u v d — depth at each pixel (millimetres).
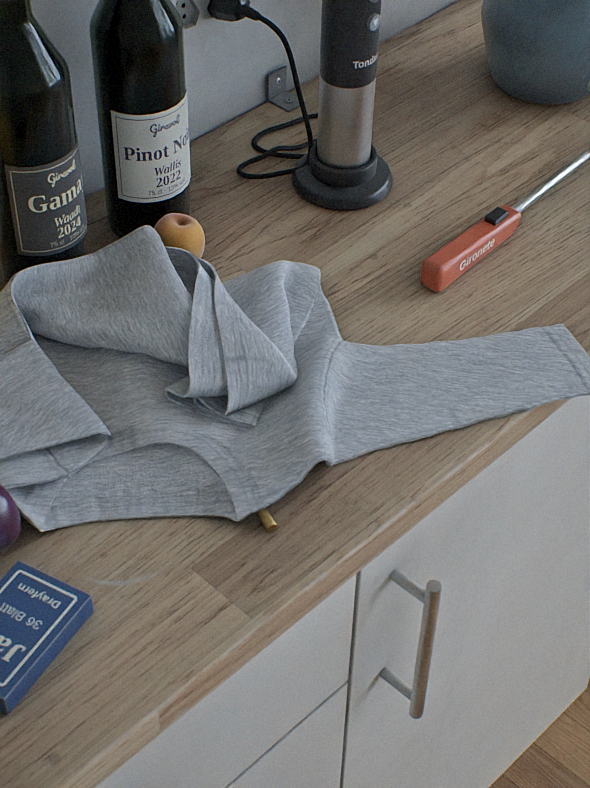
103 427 1004
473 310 1137
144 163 1125
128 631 896
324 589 943
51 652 870
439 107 1360
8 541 923
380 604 1052
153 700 858
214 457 991
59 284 1111
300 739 1072
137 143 1111
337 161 1222
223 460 989
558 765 1759
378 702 1158
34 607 885
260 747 1022
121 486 983
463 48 1444
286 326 1083
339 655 1044
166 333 1040
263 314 1083
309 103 1361
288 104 1354
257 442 1002
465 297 1149
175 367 1057
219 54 1281
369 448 1016
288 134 1320
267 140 1312
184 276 1128
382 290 1153
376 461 1010
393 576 1035
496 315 1133
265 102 1367
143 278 1080
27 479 963
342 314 1130
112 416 1028
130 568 933
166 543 950
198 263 1086
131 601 913
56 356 1078
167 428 1007
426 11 1490
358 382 1064
